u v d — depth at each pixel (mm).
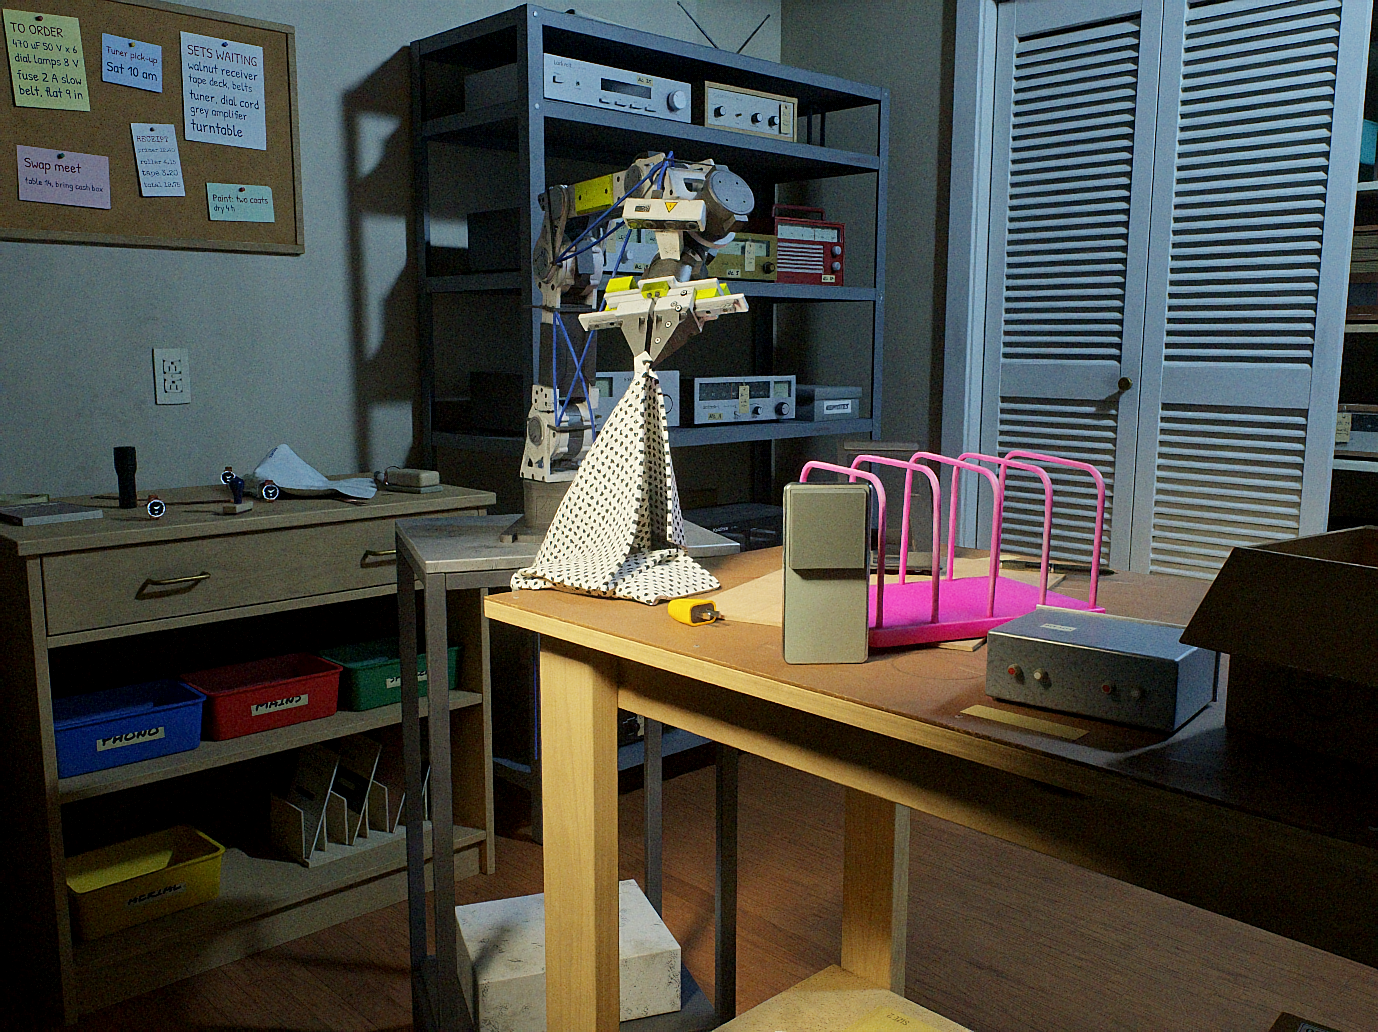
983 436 3287
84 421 2379
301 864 2372
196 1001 2065
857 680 964
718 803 1683
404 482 2431
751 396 3112
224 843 2469
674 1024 1737
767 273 3089
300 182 2608
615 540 1288
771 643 1080
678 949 1754
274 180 2574
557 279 1598
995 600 1159
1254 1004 2068
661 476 1379
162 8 2374
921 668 1000
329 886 2296
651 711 1214
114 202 2359
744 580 1361
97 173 2329
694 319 1323
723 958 1708
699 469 3570
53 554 1887
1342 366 3307
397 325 2829
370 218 2750
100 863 2216
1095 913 2394
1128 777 758
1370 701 765
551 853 1303
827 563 988
